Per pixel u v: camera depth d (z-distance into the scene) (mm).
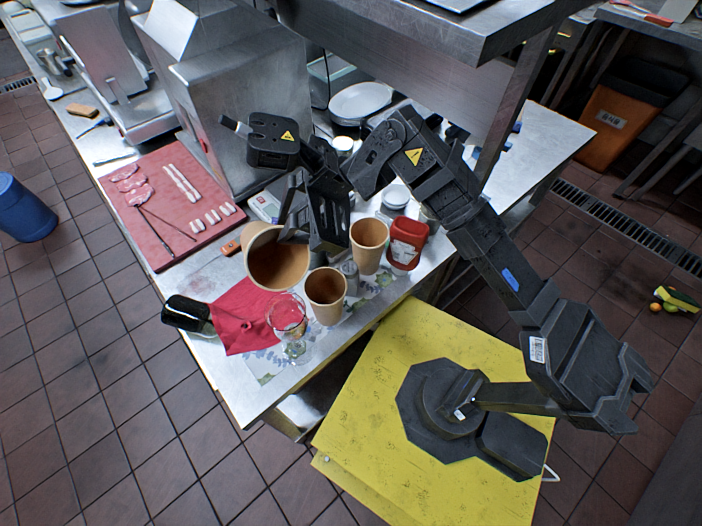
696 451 1098
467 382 610
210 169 982
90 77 1048
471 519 612
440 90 665
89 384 1519
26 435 1409
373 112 1063
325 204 354
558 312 325
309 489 1280
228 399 663
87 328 1671
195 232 874
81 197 2187
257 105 776
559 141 1076
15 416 1451
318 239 327
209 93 686
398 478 649
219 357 710
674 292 1626
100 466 1338
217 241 883
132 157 1083
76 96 1295
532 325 322
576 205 2044
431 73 660
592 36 1722
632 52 2151
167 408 1454
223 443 1373
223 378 686
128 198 946
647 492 1128
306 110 880
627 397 339
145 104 1108
